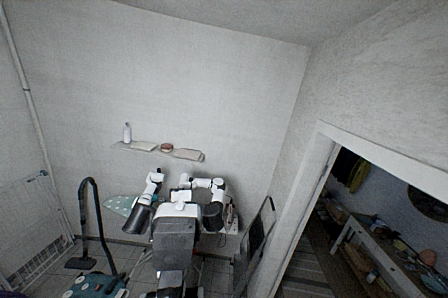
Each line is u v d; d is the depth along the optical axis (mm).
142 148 1451
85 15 1264
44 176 1729
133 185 1802
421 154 451
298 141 1227
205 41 1293
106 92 1456
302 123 1215
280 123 1510
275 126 1521
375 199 2423
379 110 595
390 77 581
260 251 1479
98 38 1312
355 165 2702
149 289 1747
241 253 1822
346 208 2766
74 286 1517
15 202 1560
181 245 836
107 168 1734
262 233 1554
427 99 464
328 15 784
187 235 830
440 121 429
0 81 1329
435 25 491
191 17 1171
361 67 725
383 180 2359
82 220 1719
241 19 1022
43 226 1834
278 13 853
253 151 1616
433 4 510
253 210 1875
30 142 1564
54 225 1945
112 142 1626
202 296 1606
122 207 1555
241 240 2049
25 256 1746
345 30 902
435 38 483
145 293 1584
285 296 1916
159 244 810
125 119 1538
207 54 1325
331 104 892
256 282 1531
